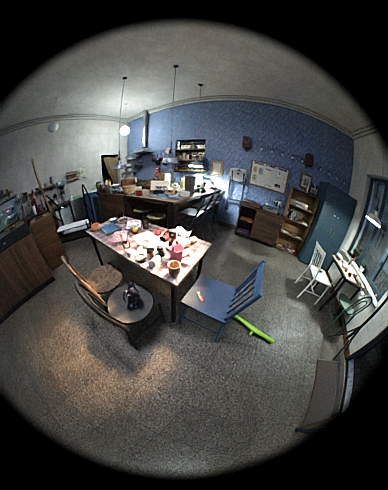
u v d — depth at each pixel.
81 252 2.203
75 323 1.067
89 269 1.843
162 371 0.831
